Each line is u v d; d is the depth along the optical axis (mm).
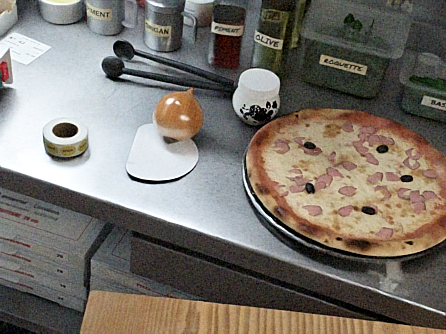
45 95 1200
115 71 1238
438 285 976
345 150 1126
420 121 1249
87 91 1220
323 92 1286
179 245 1035
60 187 1046
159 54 1326
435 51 1406
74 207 1061
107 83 1243
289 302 1064
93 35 1350
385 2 1402
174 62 1270
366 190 1062
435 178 1098
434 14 1386
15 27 1342
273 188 1044
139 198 1042
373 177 1084
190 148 1133
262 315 801
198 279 1102
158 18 1287
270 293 1066
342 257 971
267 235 1012
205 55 1338
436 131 1231
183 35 1382
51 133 1088
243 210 1044
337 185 1063
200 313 795
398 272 985
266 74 1179
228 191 1071
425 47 1407
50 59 1278
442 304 952
